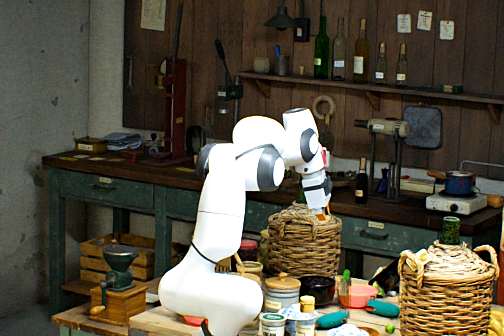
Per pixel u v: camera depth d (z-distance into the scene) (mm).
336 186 5503
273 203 5526
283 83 6056
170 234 5896
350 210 5283
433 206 5175
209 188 2961
